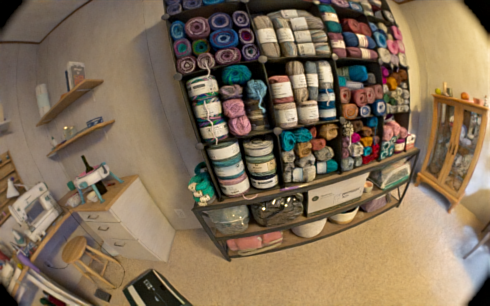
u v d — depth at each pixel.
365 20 0.379
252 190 0.743
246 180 0.713
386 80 0.512
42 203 0.444
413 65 0.740
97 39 0.551
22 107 0.379
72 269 0.551
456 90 0.389
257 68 0.591
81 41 0.510
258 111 0.609
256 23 0.407
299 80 0.519
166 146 0.967
